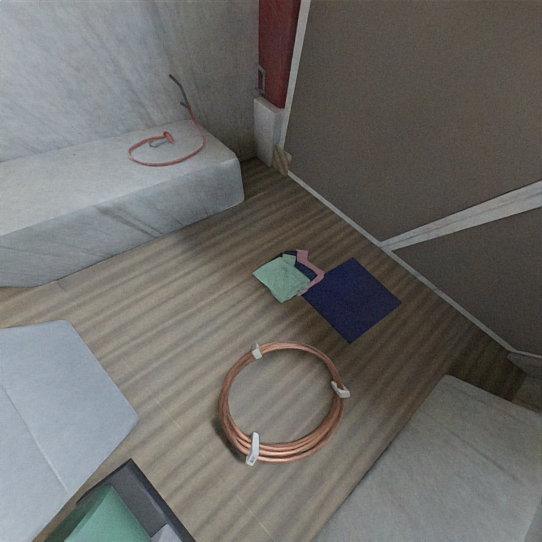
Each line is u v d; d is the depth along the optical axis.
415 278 0.570
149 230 0.447
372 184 0.427
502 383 0.491
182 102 0.380
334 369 0.404
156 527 0.301
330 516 0.349
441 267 0.465
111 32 0.259
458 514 0.274
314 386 0.423
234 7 0.303
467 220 0.348
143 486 0.317
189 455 0.351
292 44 0.335
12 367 0.269
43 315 0.396
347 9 0.250
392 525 0.300
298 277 0.488
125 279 0.446
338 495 0.361
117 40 0.268
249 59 0.382
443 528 0.270
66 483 0.226
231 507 0.334
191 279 0.469
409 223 0.435
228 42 0.339
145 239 0.472
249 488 0.346
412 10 0.215
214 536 0.318
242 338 0.437
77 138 0.344
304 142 0.476
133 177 0.330
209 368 0.406
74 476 0.236
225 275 0.485
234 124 0.501
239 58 0.371
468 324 0.539
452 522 0.271
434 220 0.386
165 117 0.393
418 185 0.356
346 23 0.261
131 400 0.367
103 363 0.381
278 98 0.430
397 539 0.284
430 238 0.433
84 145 0.339
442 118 0.264
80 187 0.308
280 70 0.376
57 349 0.334
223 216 0.548
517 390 0.490
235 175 0.439
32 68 0.250
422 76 0.248
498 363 0.509
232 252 0.512
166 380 0.387
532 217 0.275
